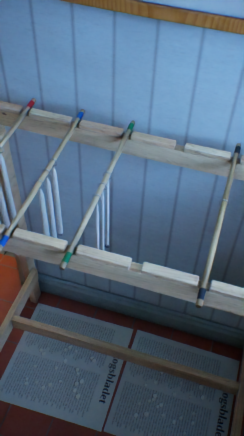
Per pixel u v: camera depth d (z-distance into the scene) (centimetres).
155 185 140.3
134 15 106.0
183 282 91.5
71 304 195.9
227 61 107.2
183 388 175.6
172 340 187.3
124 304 188.5
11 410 168.9
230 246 149.7
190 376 158.1
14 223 99.0
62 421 167.1
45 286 195.9
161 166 134.4
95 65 117.6
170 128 124.3
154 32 107.3
